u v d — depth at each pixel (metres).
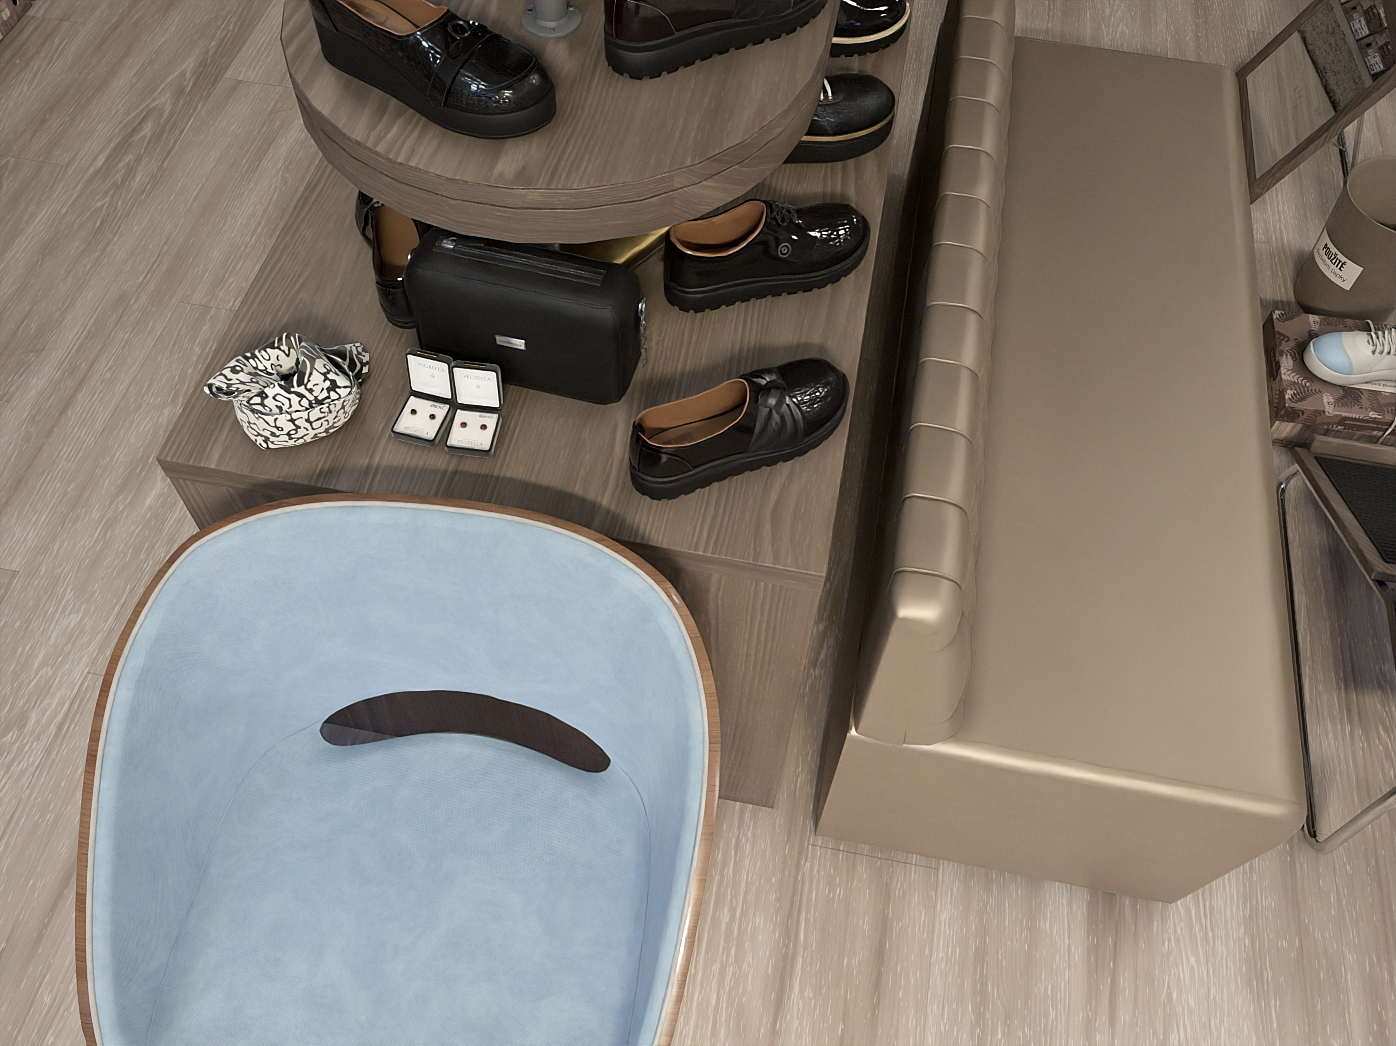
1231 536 1.608
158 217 2.447
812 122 1.525
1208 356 1.785
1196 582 1.567
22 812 1.760
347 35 1.101
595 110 1.125
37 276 2.348
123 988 1.144
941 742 1.434
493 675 1.320
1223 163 2.026
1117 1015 1.646
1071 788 1.442
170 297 2.327
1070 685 1.479
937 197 1.546
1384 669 1.953
